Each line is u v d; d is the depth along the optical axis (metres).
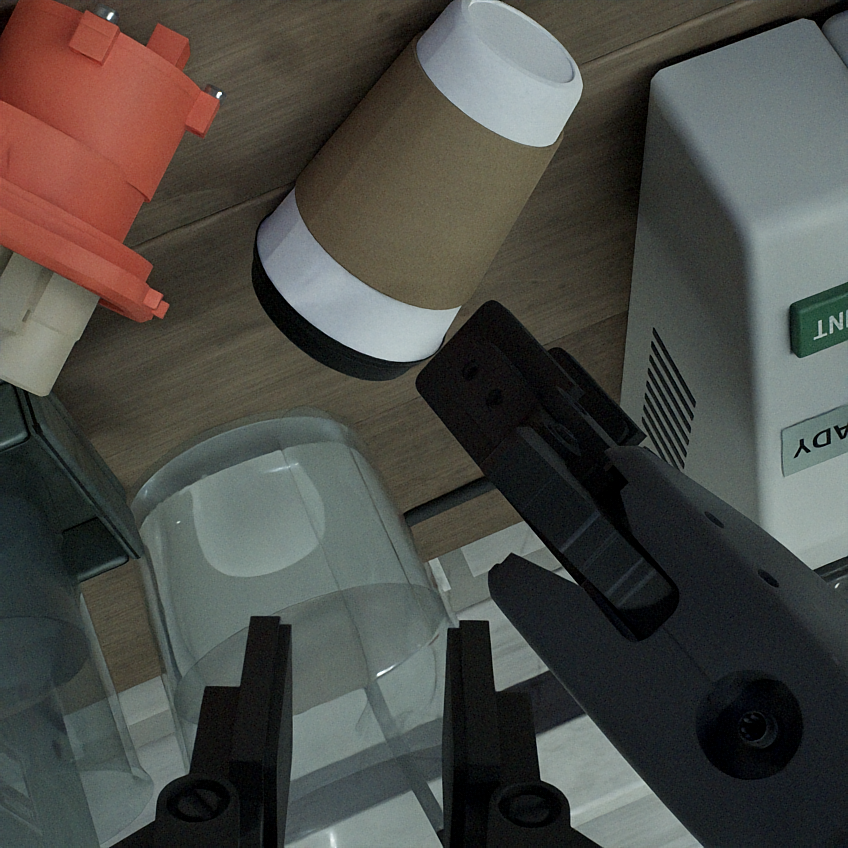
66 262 0.335
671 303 0.550
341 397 0.597
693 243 0.505
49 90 0.354
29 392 0.401
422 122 0.418
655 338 0.583
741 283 0.476
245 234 0.491
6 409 0.399
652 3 0.473
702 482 0.595
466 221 0.430
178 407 0.559
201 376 0.548
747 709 0.315
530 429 0.351
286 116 0.452
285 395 0.580
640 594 0.327
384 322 0.447
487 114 0.414
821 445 0.525
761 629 0.308
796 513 0.543
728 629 0.310
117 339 0.511
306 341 0.454
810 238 0.468
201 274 0.499
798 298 0.481
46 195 0.350
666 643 0.315
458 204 0.426
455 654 0.261
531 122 0.417
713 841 0.303
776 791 0.296
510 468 0.335
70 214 0.345
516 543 0.766
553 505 0.332
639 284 0.579
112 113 0.357
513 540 0.767
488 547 0.767
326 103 0.454
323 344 0.451
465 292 0.454
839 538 0.561
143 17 0.400
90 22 0.350
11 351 0.358
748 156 0.474
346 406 0.605
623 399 0.663
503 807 0.233
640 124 0.523
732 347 0.506
